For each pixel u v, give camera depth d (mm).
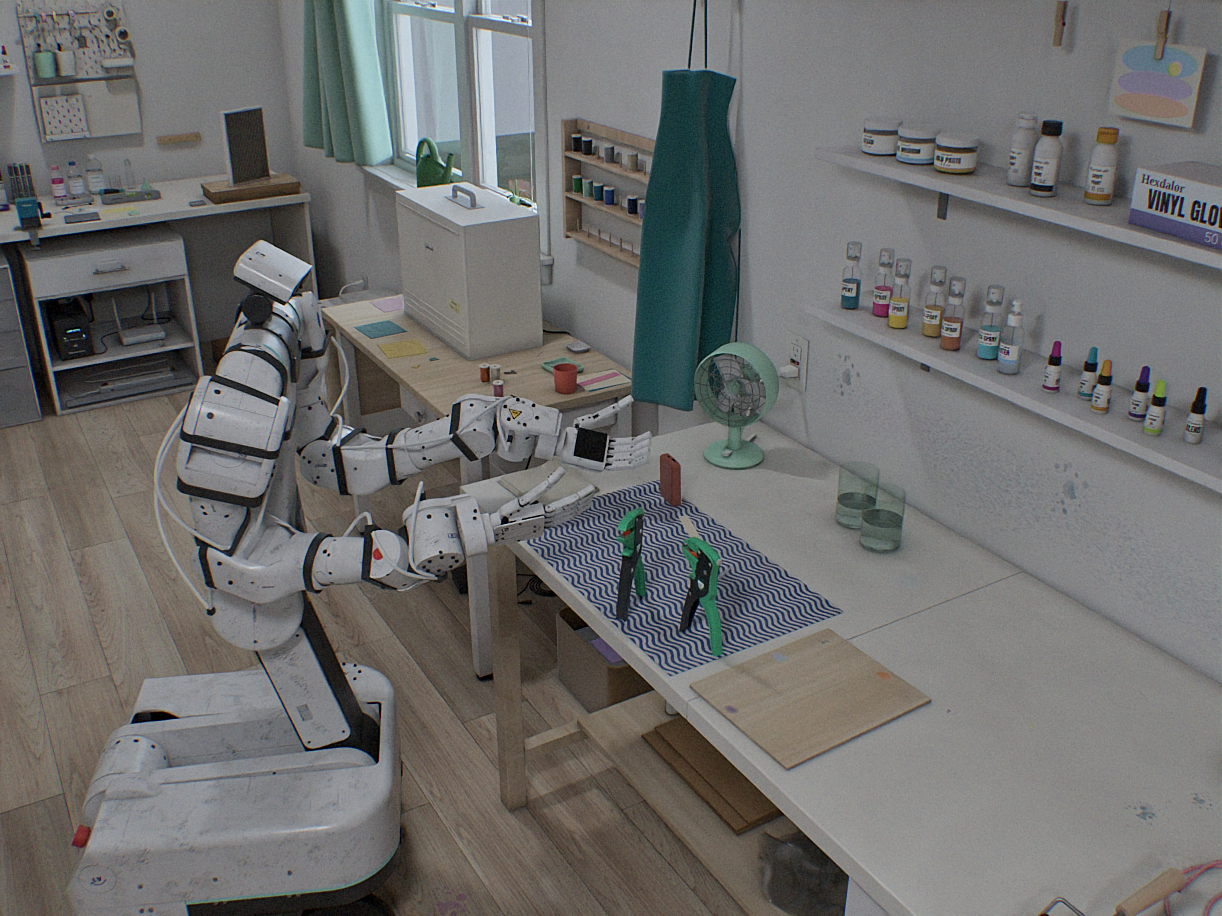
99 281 4553
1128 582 1844
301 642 2123
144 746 2267
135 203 4713
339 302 4674
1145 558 1806
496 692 2522
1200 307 1632
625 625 1874
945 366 1871
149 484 4116
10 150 4741
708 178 2509
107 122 4866
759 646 1822
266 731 2328
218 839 2036
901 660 1785
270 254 1884
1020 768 1559
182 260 4689
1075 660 1780
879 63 2067
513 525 1830
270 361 1797
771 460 2423
